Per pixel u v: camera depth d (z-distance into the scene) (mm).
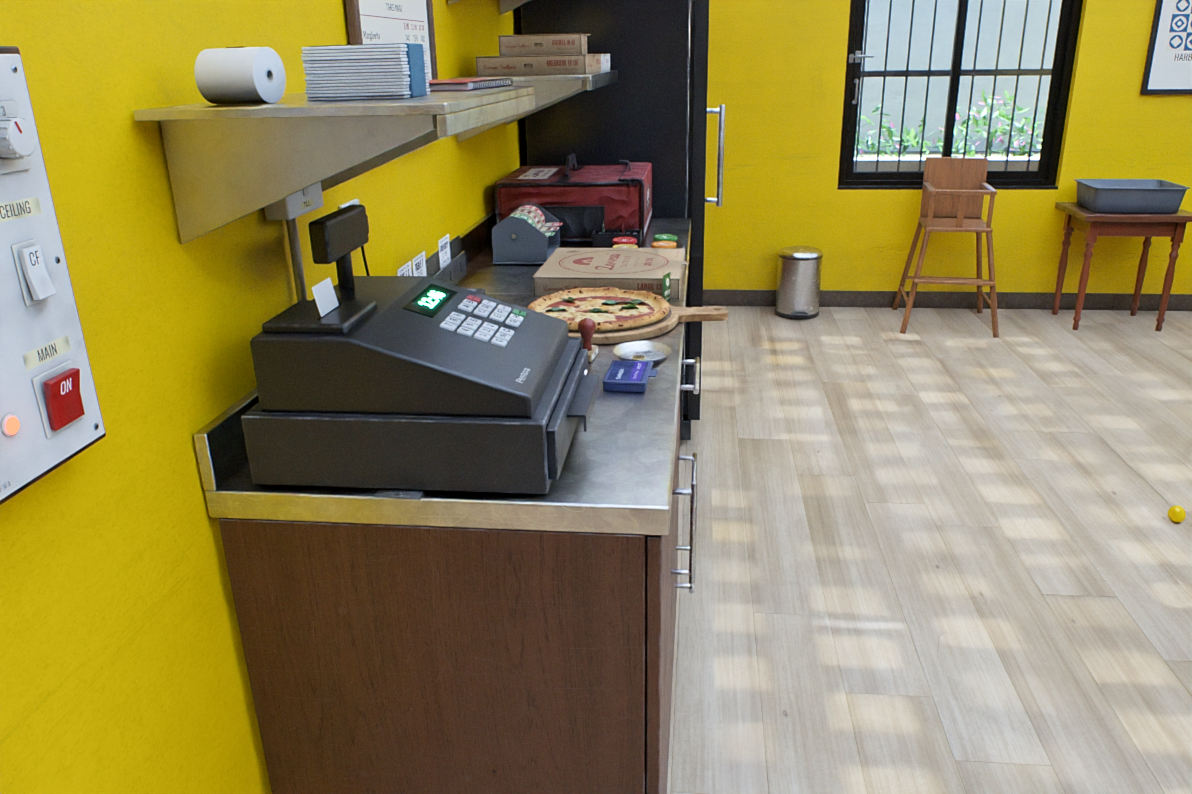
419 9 1971
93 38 936
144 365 1040
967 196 4868
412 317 1220
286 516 1163
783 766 1912
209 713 1196
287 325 1117
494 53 2755
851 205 5116
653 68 2997
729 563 2682
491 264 2404
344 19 1596
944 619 2393
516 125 3108
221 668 1225
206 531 1181
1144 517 2883
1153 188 4489
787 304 5092
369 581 1185
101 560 970
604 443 1281
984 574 2593
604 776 1259
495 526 1133
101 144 954
